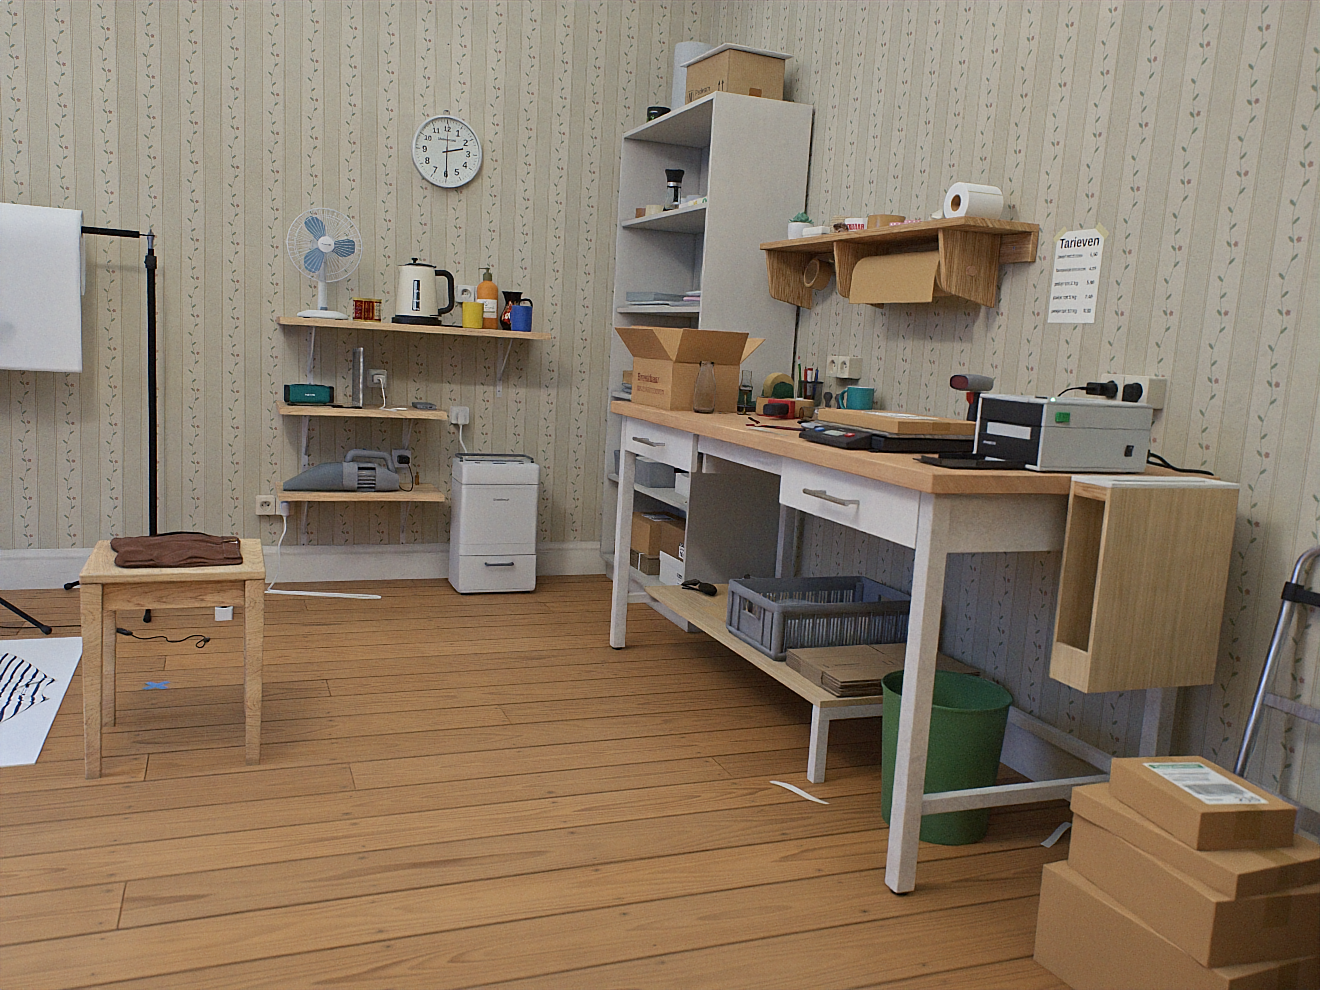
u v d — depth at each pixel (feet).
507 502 13.396
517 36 13.606
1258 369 6.816
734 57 11.763
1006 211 8.992
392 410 12.703
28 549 12.510
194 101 12.429
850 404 10.494
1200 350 7.214
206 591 7.722
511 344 14.172
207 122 12.508
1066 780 7.082
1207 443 7.158
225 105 12.547
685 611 10.623
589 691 10.081
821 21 11.802
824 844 7.269
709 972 5.723
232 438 13.118
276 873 6.478
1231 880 5.033
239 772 7.873
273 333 13.103
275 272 13.007
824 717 8.209
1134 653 6.454
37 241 11.321
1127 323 7.789
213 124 12.533
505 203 13.865
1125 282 7.809
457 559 13.411
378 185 13.278
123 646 10.629
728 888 6.606
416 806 7.471
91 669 7.504
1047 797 6.979
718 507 12.191
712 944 5.987
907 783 6.523
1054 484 6.452
